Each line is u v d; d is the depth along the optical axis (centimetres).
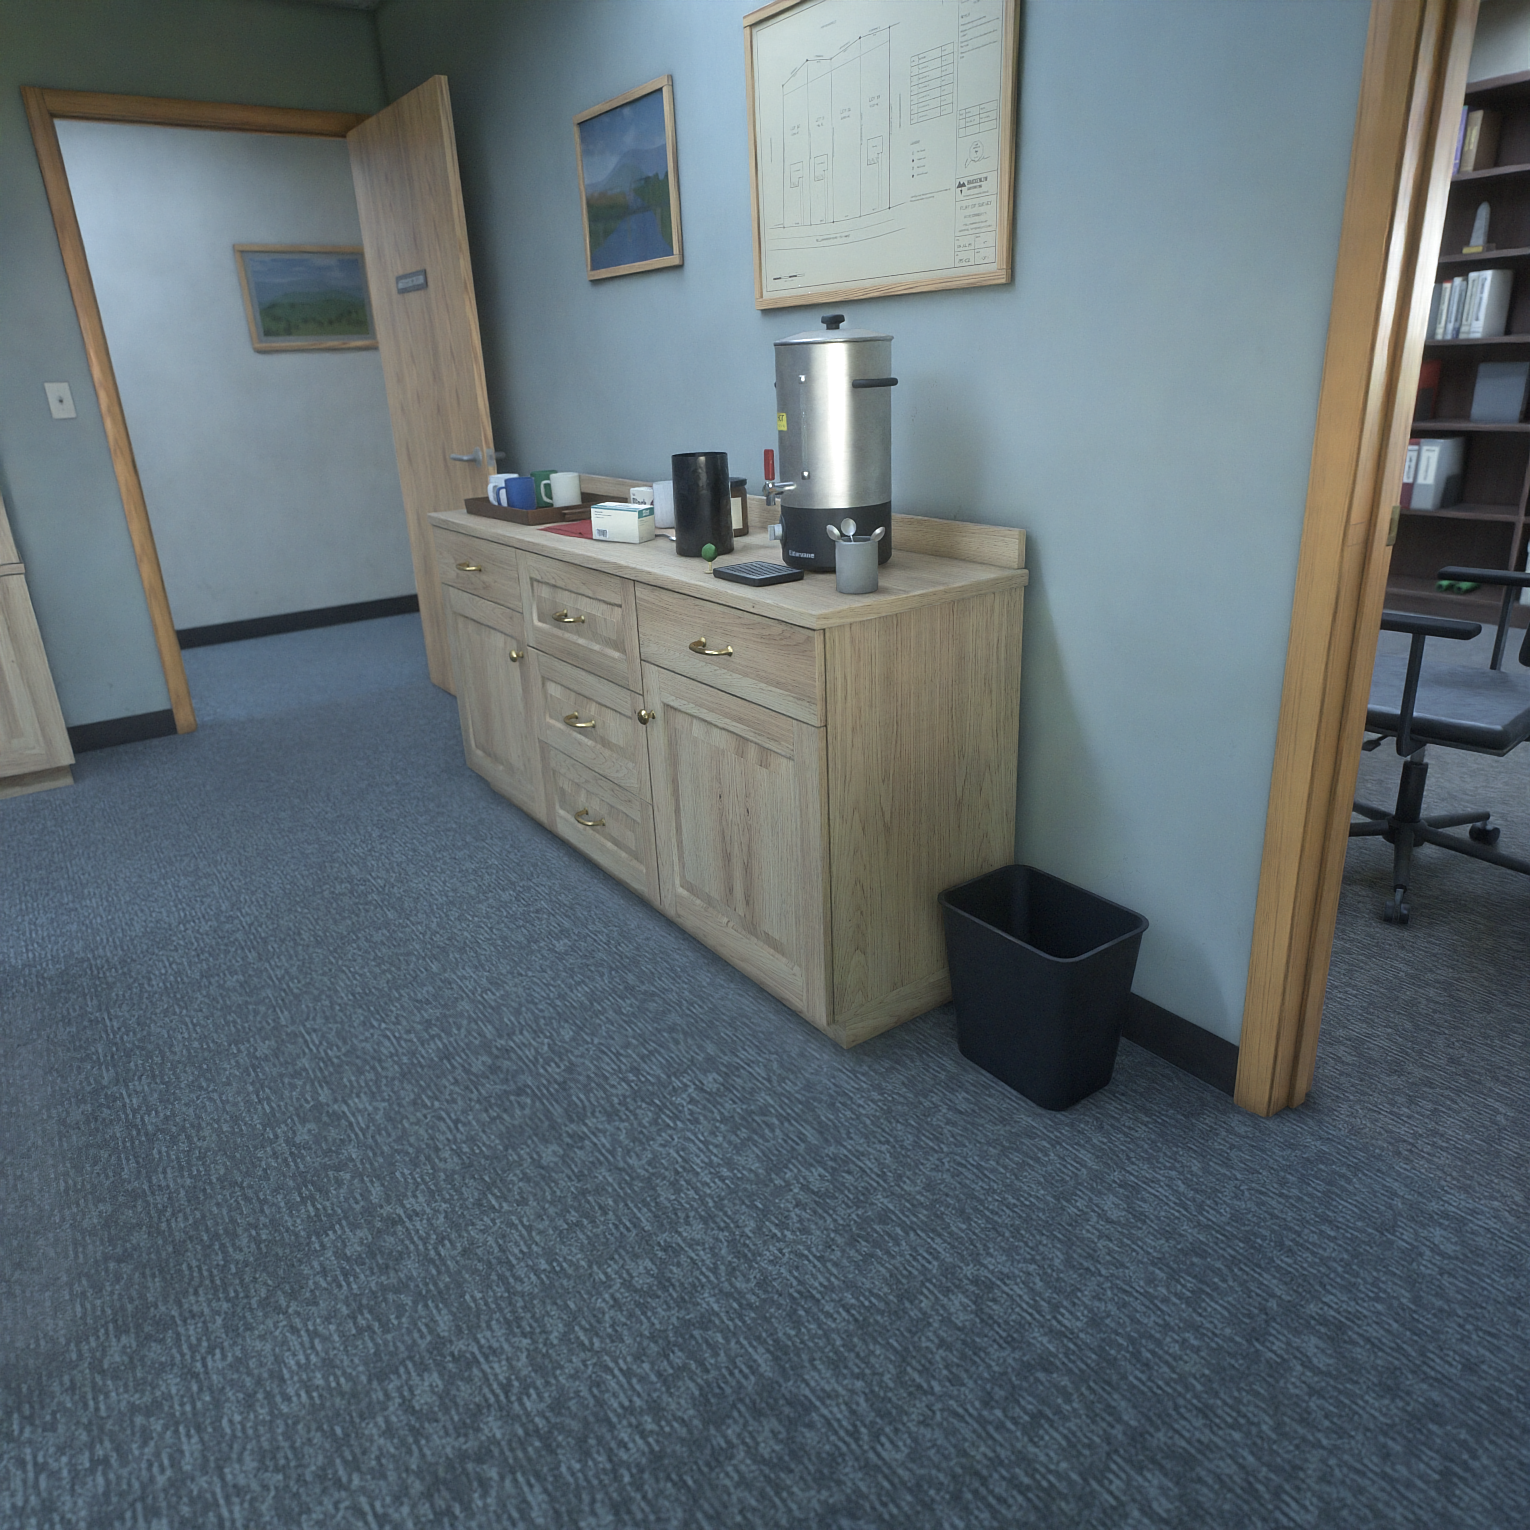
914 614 188.7
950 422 211.1
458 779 359.3
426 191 351.3
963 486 212.1
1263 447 161.4
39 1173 188.8
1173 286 167.3
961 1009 202.1
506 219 347.6
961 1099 195.1
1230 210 157.6
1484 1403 136.9
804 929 201.4
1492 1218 164.6
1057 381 188.6
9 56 344.9
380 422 576.6
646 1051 213.0
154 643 407.8
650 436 305.1
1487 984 221.9
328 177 535.1
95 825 336.4
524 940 256.4
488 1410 141.8
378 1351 151.1
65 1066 218.0
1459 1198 168.5
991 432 203.2
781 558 222.8
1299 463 157.6
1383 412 150.8
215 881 294.7
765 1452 134.6
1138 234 170.1
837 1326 151.2
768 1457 134.0
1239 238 157.4
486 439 361.1
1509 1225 163.2
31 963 257.6
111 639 399.8
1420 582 518.8
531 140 322.4
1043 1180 175.5
